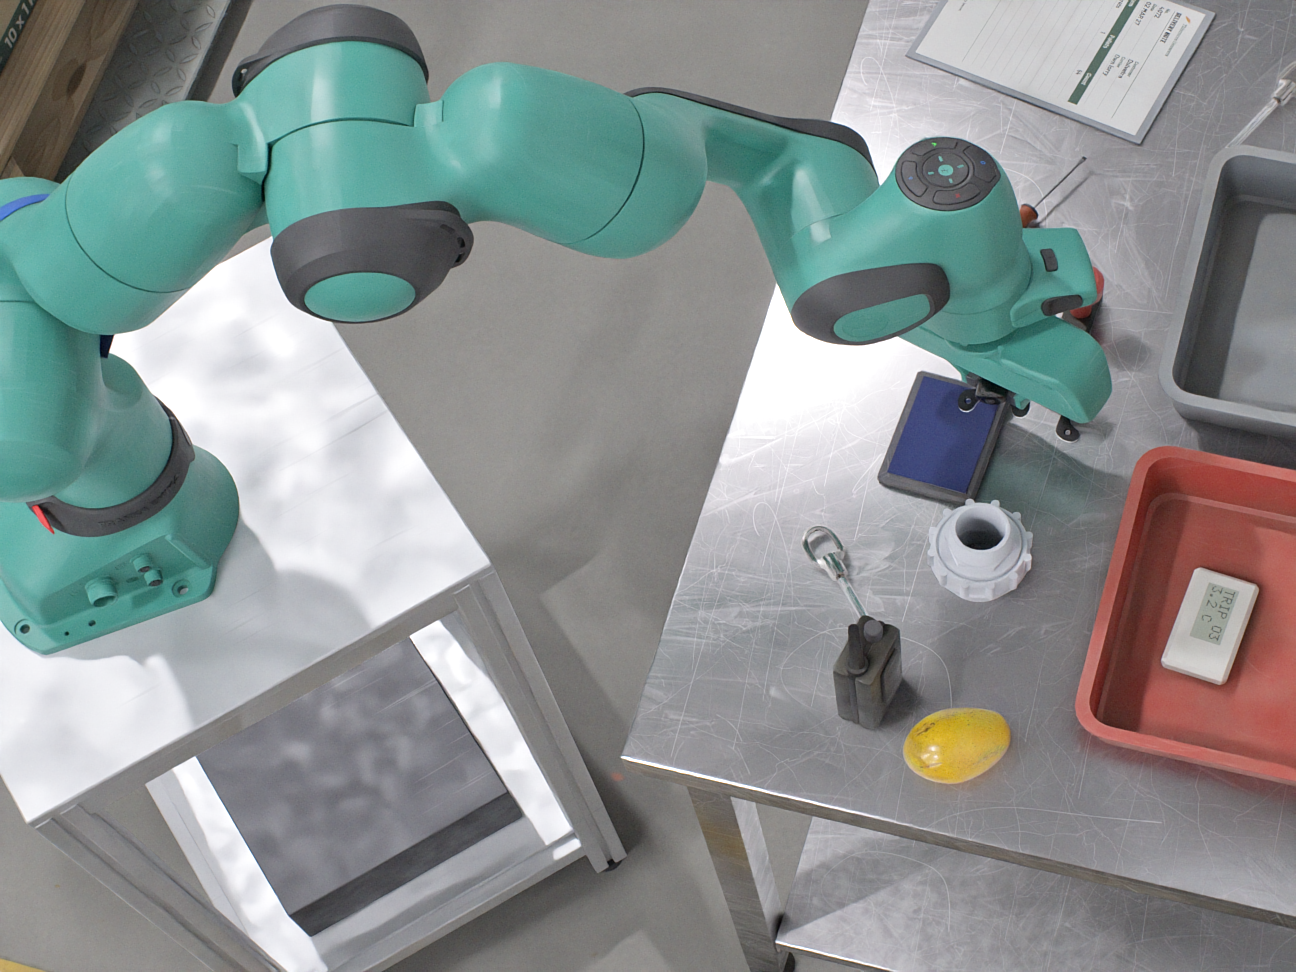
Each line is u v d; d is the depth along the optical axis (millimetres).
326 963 2697
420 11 3416
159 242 1548
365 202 1506
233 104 1562
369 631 1989
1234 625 1922
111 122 3340
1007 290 1795
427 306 3211
